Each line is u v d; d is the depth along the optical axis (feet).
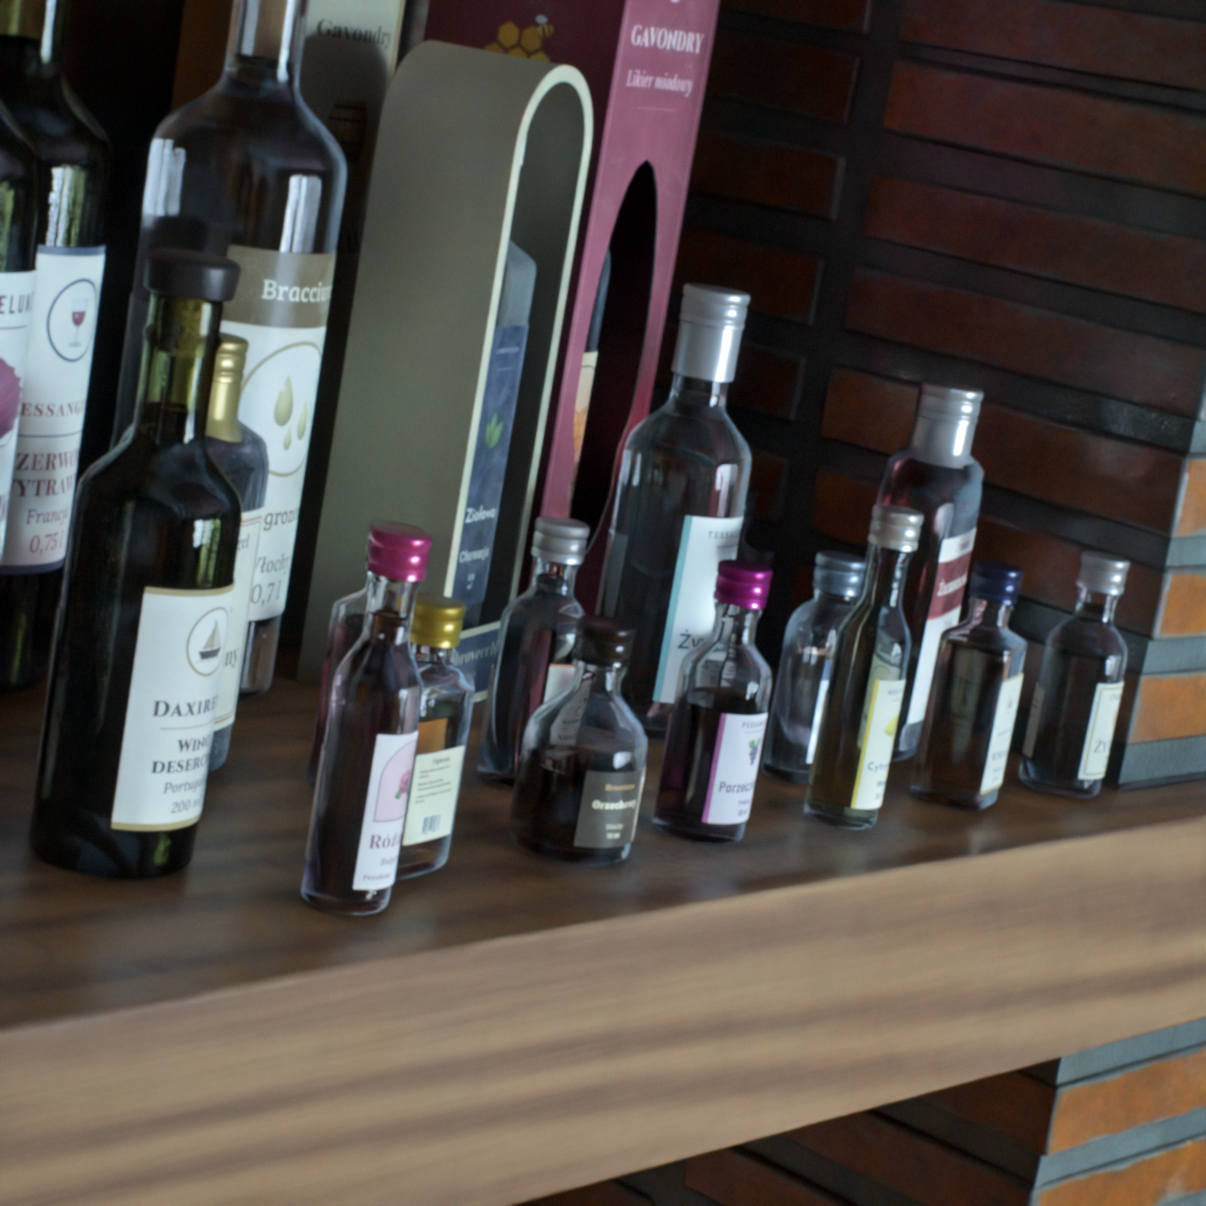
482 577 4.160
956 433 4.220
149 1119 2.879
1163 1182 4.752
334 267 4.195
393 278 3.990
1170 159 4.234
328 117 4.122
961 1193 4.550
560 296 4.124
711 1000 3.497
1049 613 4.416
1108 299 4.328
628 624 3.515
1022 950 3.980
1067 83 4.360
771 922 3.544
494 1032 3.222
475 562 4.126
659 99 4.352
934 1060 3.891
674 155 4.442
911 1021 3.826
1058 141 4.359
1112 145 4.297
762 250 4.740
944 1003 3.873
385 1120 3.130
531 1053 3.278
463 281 3.947
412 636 3.296
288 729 3.877
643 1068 3.435
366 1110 3.104
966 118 4.466
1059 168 4.370
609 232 4.312
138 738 3.132
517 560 4.203
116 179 4.378
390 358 4.007
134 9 4.322
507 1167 3.300
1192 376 4.228
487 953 3.179
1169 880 4.221
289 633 4.321
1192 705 4.422
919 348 4.541
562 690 3.749
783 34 4.710
